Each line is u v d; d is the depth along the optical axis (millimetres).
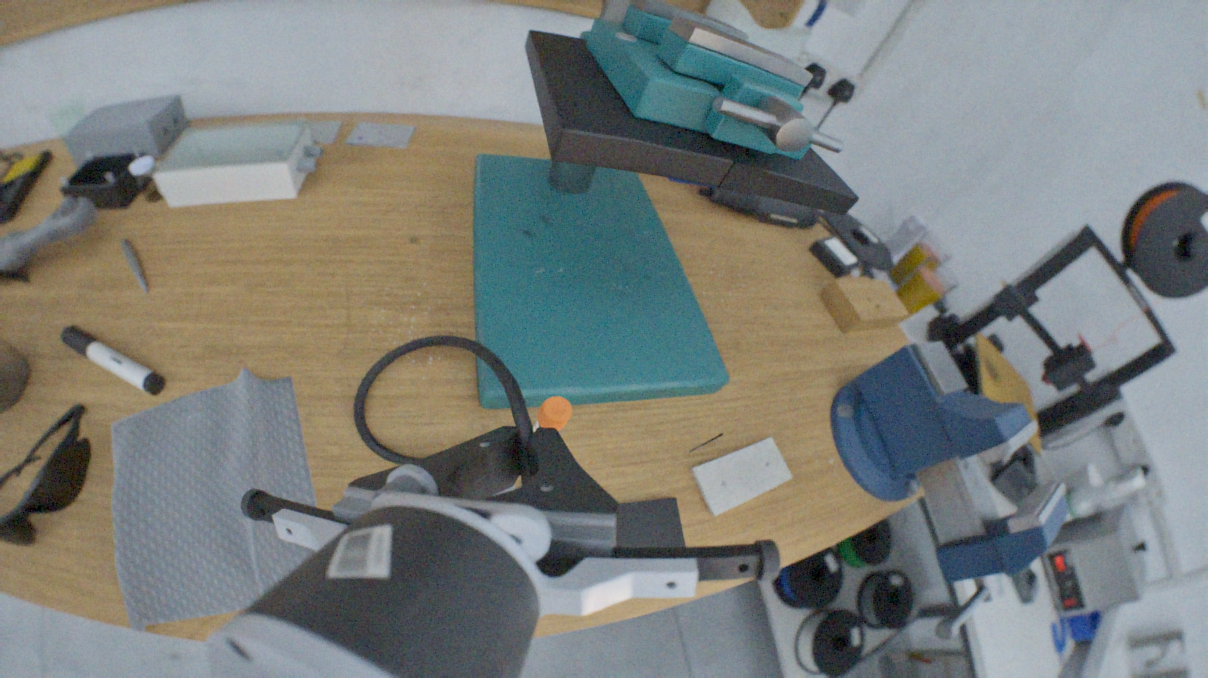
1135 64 329
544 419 214
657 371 310
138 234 262
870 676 832
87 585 105
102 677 299
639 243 400
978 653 311
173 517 159
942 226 962
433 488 112
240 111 420
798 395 376
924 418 295
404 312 312
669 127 164
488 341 285
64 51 204
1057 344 468
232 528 172
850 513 306
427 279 338
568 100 155
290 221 331
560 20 441
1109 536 317
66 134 230
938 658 711
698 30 137
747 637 887
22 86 193
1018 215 731
